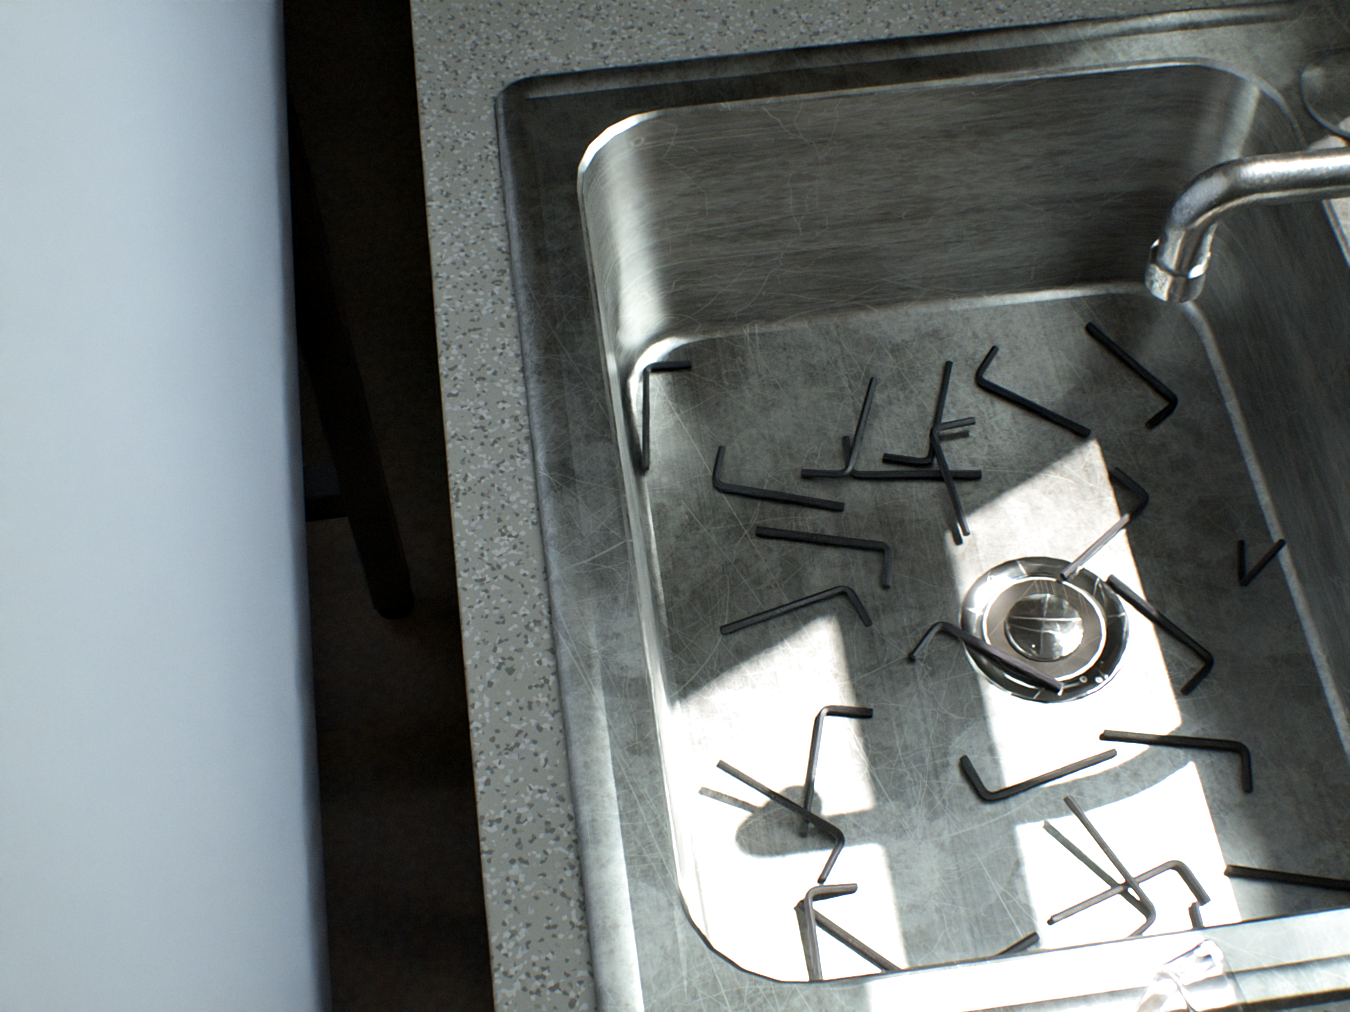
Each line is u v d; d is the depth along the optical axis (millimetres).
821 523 1135
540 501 940
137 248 693
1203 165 1143
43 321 544
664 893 830
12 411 500
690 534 1133
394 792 1866
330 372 1646
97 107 653
